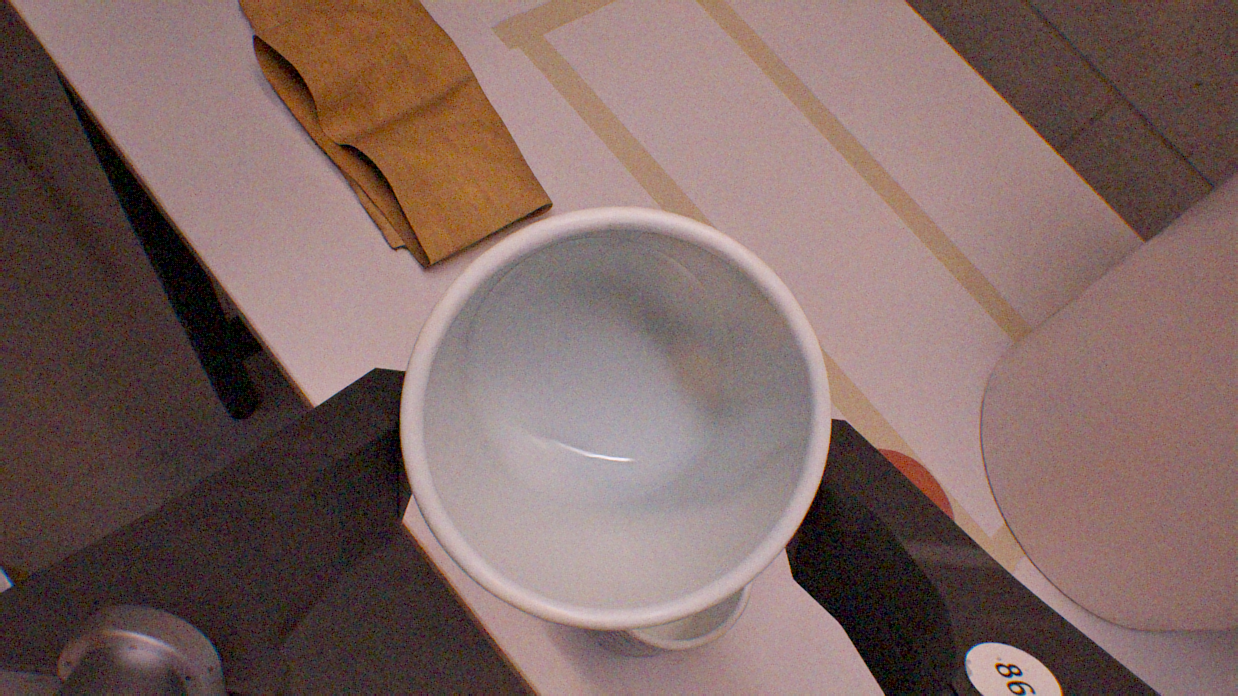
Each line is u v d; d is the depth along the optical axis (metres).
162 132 0.479
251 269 0.461
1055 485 0.470
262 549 0.119
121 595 0.104
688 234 0.140
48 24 0.488
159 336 1.220
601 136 0.558
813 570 0.156
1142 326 0.410
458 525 0.148
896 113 0.639
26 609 0.100
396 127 0.495
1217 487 0.376
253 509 0.122
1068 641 0.118
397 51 0.515
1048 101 1.117
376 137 0.483
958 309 0.578
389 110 0.517
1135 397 0.409
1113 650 0.503
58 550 1.078
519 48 0.570
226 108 0.496
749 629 0.452
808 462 0.148
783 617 0.459
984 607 0.123
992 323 0.581
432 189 0.477
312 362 0.449
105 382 1.176
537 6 0.589
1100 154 1.101
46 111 1.312
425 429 0.145
